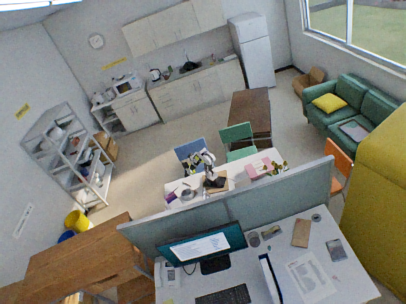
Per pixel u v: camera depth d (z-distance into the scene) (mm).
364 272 1205
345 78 2754
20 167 2404
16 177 2306
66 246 1723
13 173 2282
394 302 1532
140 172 3763
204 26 3857
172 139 4199
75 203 3196
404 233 1199
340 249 1340
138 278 1876
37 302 1398
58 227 2686
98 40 3958
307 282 1277
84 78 4359
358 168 1314
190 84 4263
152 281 1823
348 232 1736
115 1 3614
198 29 3875
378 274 1619
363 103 2507
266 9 4096
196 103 4529
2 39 2640
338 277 1237
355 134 2397
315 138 3143
